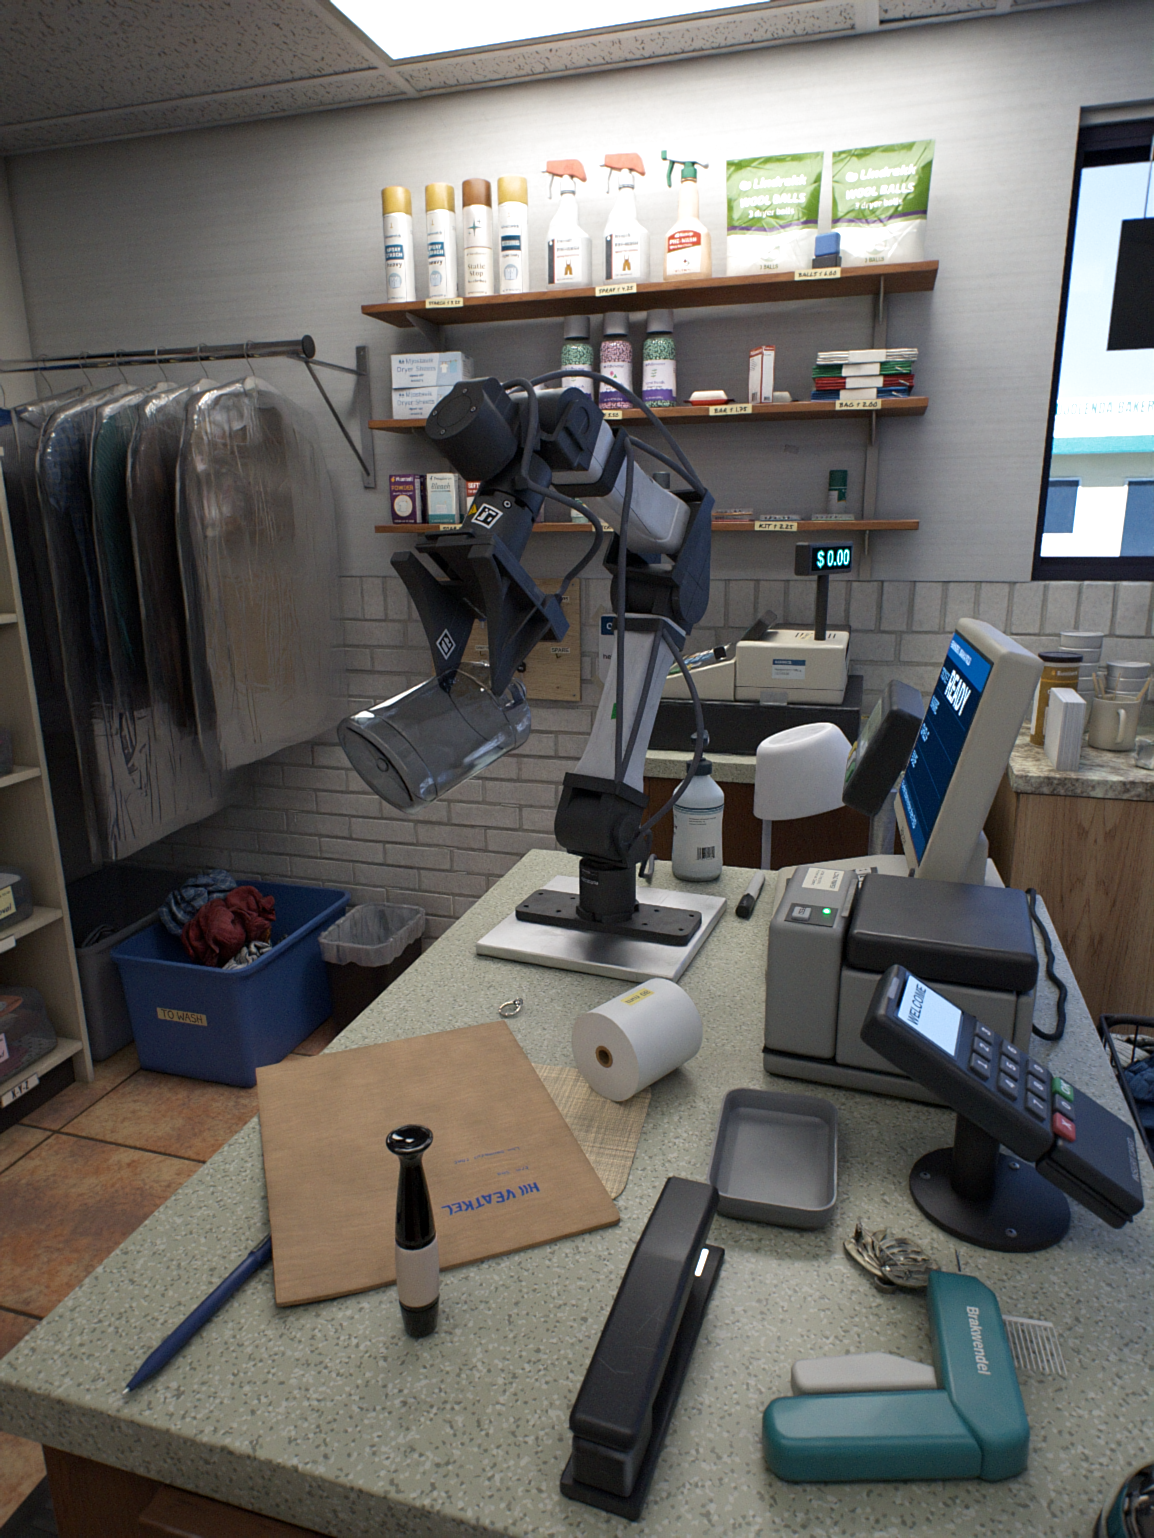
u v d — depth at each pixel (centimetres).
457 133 220.5
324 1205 64.6
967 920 76.6
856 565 218.6
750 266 196.1
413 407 222.9
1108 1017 125.2
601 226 216.6
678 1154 70.8
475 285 212.7
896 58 193.3
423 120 221.9
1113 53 183.3
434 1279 54.5
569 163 203.4
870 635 221.5
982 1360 50.2
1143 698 199.2
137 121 233.8
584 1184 66.9
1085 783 169.6
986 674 86.0
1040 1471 47.2
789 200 193.0
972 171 194.3
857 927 75.6
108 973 249.1
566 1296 58.0
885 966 74.3
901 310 203.8
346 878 279.0
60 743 284.4
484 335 229.8
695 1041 79.0
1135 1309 56.7
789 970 77.1
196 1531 48.8
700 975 98.2
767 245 194.7
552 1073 80.9
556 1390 51.8
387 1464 47.9
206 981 231.9
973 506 208.9
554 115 213.8
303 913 281.4
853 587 219.9
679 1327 54.8
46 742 279.5
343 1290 58.0
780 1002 78.0
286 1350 54.5
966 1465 46.2
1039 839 174.6
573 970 99.2
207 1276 59.9
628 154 200.1
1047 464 206.5
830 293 201.4
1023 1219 63.1
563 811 103.2
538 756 253.0
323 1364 53.6
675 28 190.8
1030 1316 56.2
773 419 211.1
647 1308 50.4
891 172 188.4
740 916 112.2
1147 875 170.9
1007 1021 72.0
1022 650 86.0
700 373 218.1
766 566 224.2
